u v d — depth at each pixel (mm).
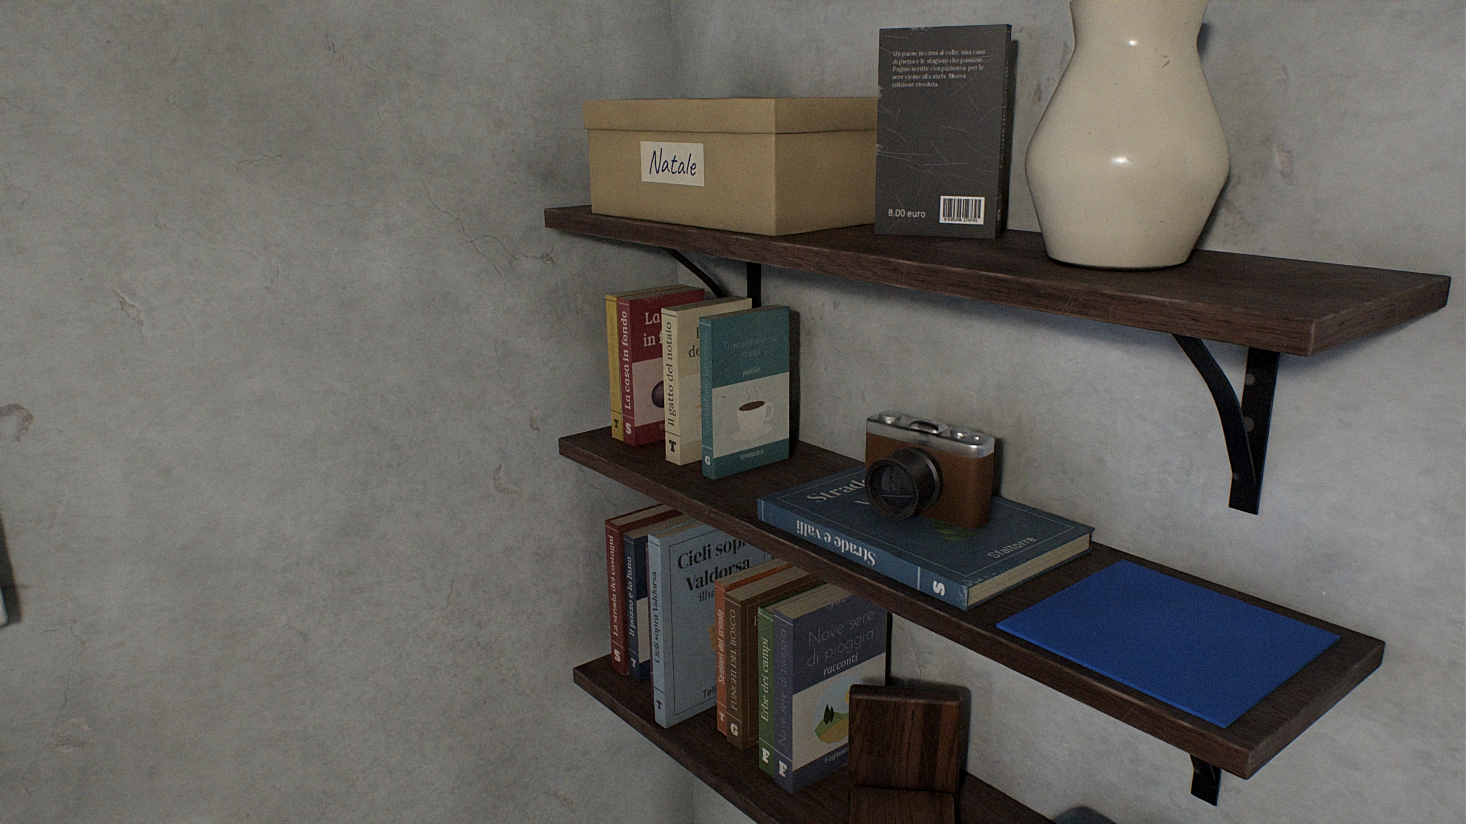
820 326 1224
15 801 1036
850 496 1045
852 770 1105
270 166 1064
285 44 1049
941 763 1087
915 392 1130
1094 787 1044
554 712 1443
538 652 1404
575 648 1443
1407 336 753
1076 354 967
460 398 1254
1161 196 716
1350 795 847
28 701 1026
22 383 968
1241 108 812
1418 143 724
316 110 1081
